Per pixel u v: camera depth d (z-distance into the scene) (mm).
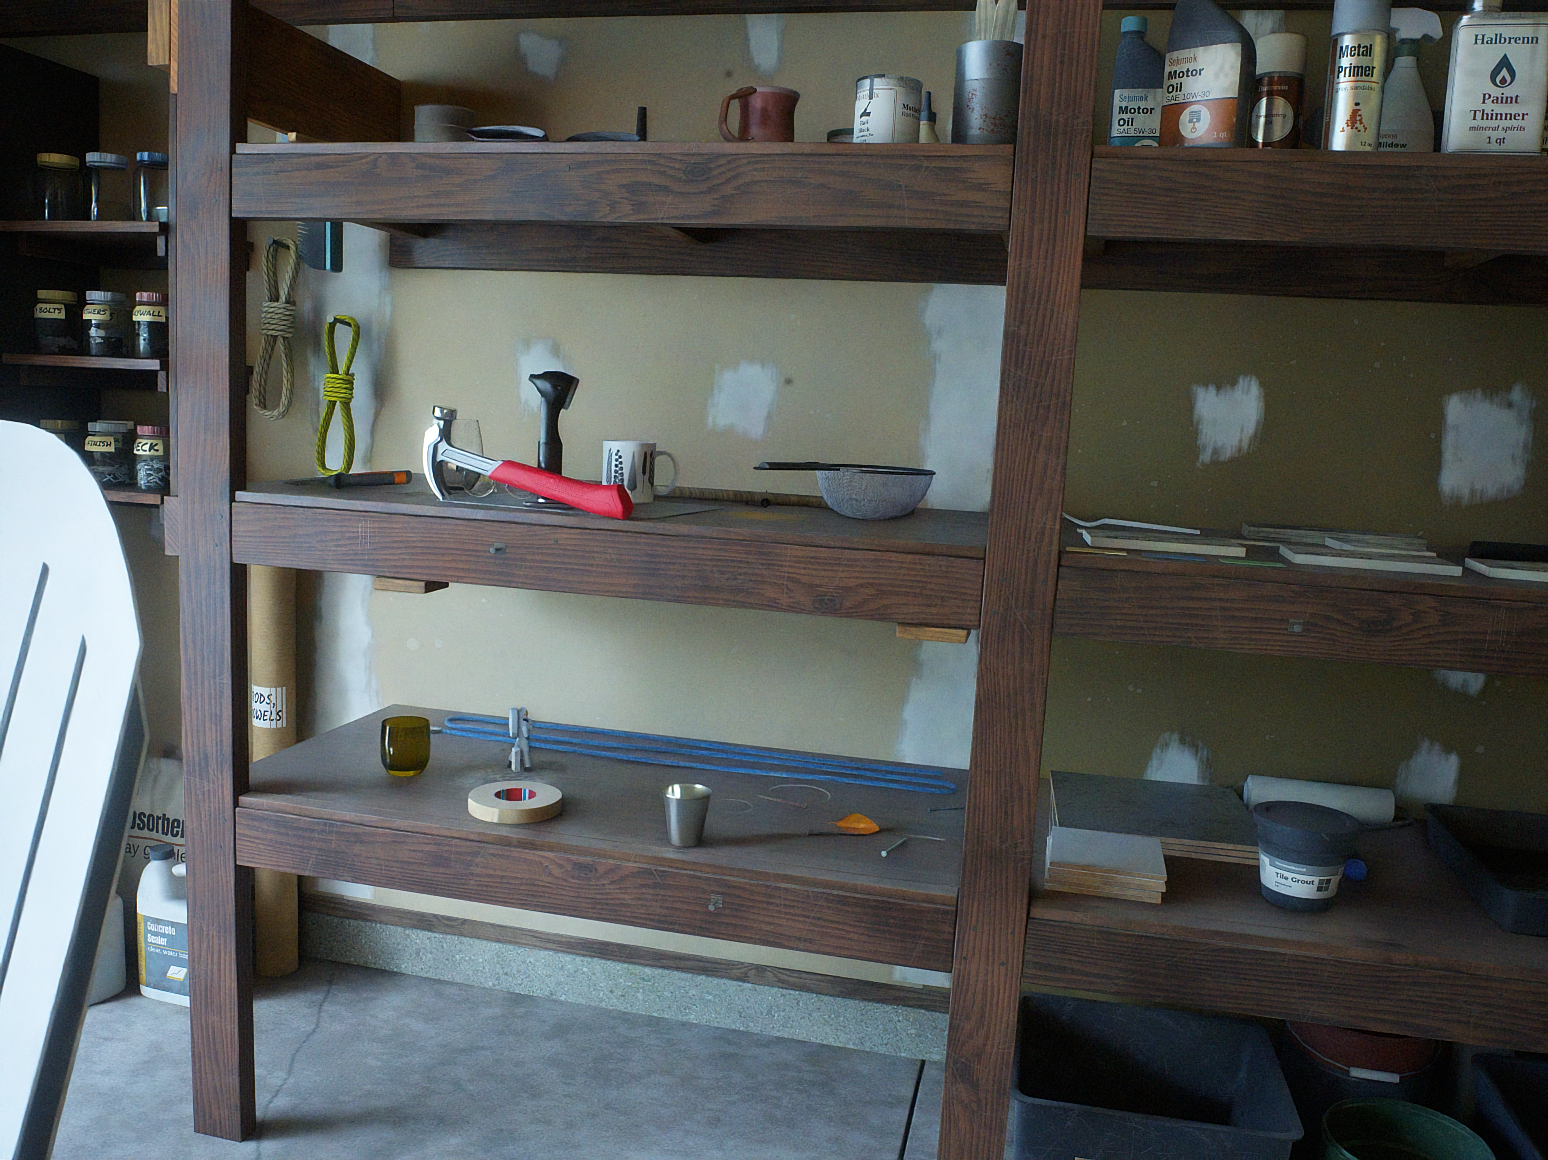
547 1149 1971
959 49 1659
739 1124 2073
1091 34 1449
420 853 1792
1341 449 2022
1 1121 728
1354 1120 1822
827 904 1662
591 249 2220
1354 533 1884
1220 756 2127
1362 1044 1877
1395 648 1461
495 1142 1981
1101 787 2058
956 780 2150
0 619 852
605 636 2353
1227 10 1975
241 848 1861
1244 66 1470
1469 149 1430
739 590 1634
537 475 1700
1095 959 1590
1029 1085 2065
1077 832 1783
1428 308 1965
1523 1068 1891
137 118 2439
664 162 1584
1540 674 1429
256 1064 2164
